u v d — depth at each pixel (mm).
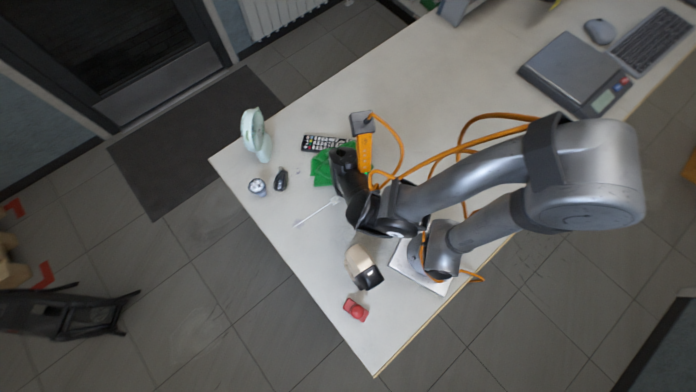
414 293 622
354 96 814
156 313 1453
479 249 656
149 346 1399
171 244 1581
